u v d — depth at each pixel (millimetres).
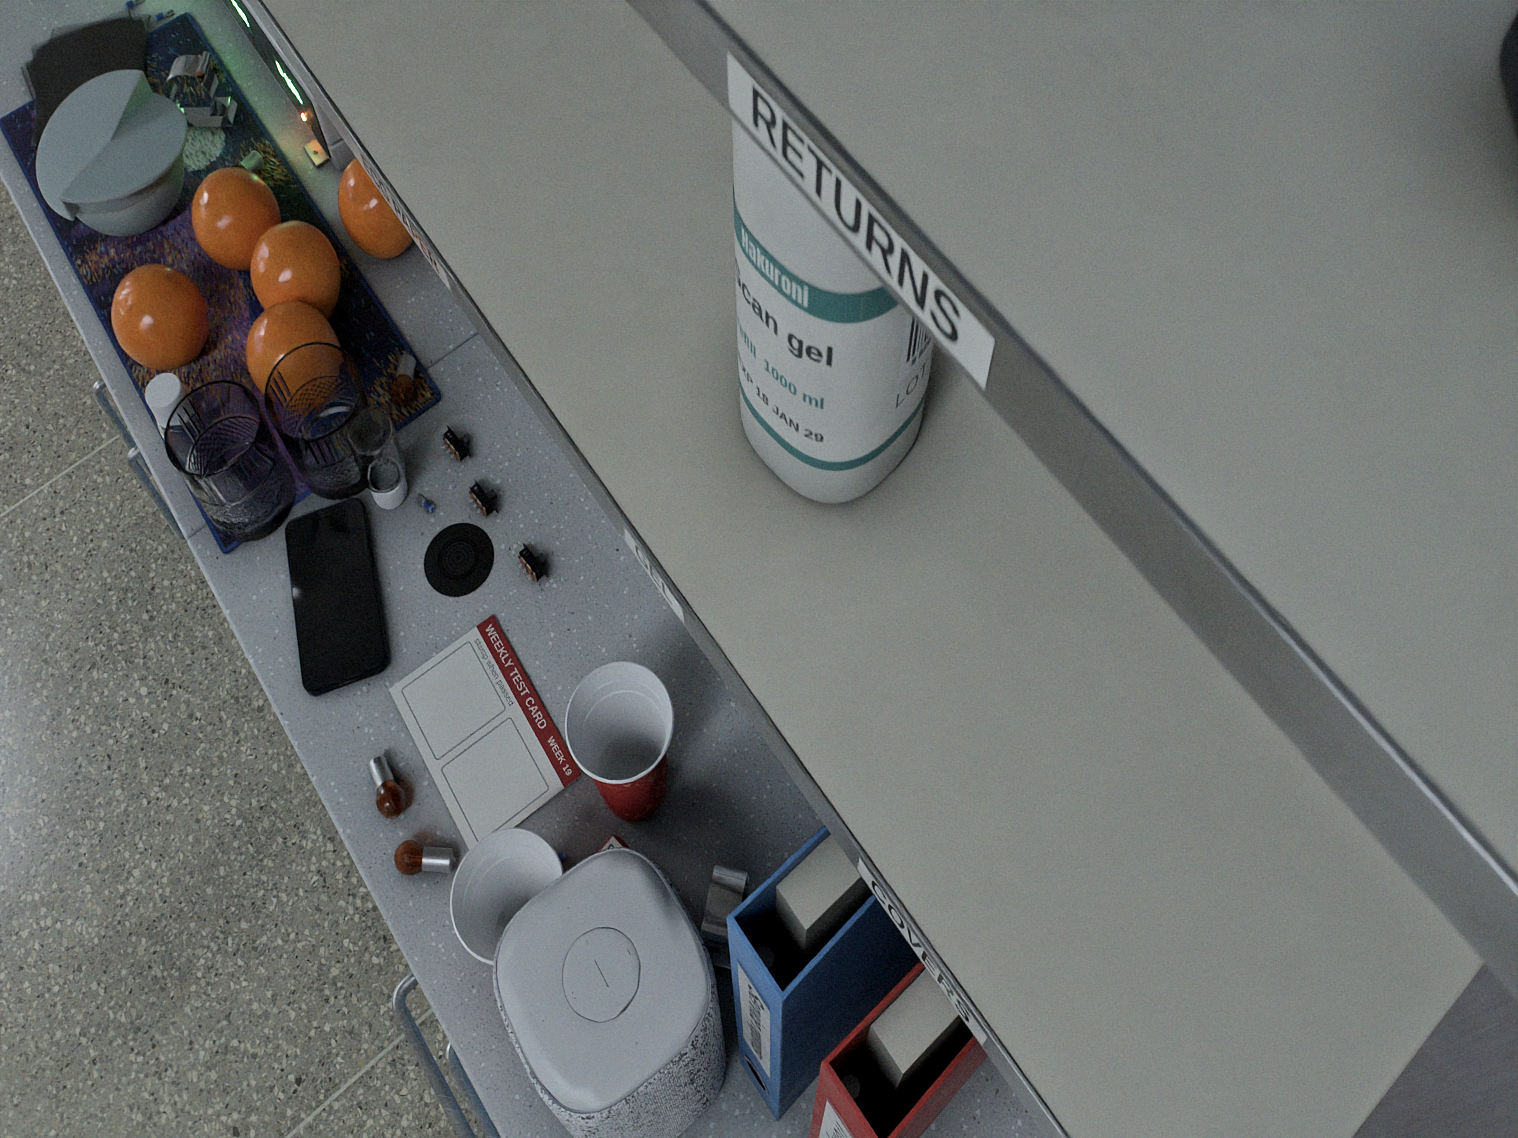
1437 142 287
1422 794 219
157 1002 1762
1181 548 244
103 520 2107
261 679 995
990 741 577
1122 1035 521
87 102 1155
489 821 942
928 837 557
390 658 1003
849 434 580
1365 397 255
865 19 303
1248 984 530
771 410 595
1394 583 236
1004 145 285
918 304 283
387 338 1138
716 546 621
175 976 1778
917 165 282
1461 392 256
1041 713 584
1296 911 543
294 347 1041
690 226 712
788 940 656
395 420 1099
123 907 1820
